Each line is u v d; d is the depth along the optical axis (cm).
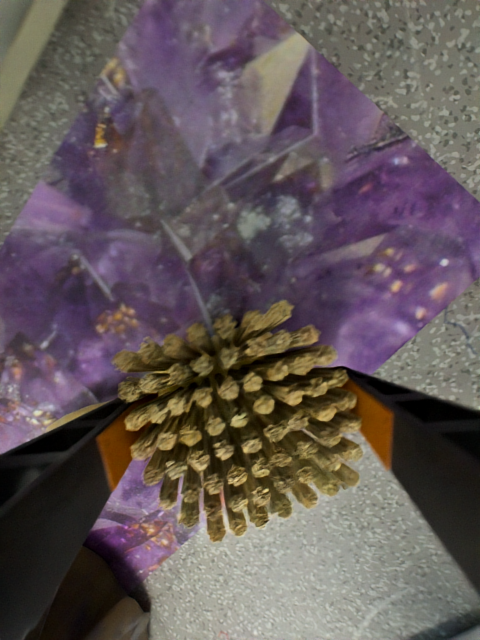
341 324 11.7
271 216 11.3
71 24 11.1
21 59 11.3
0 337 14.0
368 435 7.2
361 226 10.9
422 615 13.8
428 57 9.7
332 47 10.1
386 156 10.3
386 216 10.7
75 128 11.7
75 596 13.7
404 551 13.3
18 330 13.8
